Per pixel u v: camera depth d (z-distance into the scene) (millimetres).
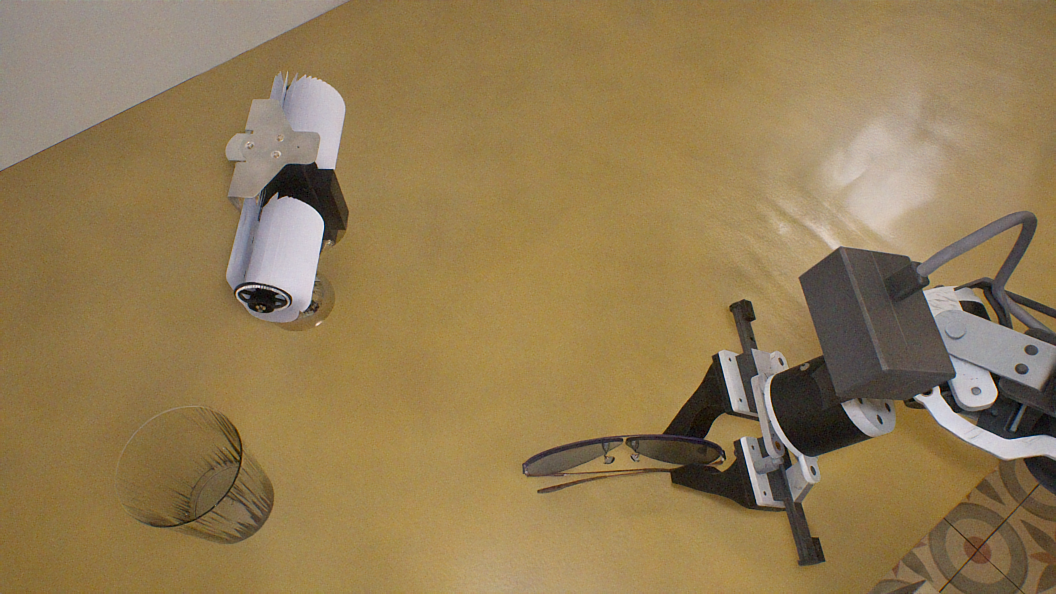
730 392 508
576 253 682
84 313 652
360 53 798
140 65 735
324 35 810
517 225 696
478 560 557
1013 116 758
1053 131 749
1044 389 375
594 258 679
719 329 646
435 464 590
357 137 744
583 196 711
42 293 661
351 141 742
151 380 623
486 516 572
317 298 637
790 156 734
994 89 775
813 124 753
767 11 828
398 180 720
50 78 690
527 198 710
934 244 687
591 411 611
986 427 446
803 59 794
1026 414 412
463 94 771
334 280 668
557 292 663
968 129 750
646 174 724
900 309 363
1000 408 447
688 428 542
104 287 664
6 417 608
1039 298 661
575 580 550
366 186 716
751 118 757
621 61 793
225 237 689
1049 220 699
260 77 781
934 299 414
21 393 618
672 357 634
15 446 597
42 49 668
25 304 656
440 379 624
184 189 714
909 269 355
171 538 564
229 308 655
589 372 627
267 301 533
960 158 733
